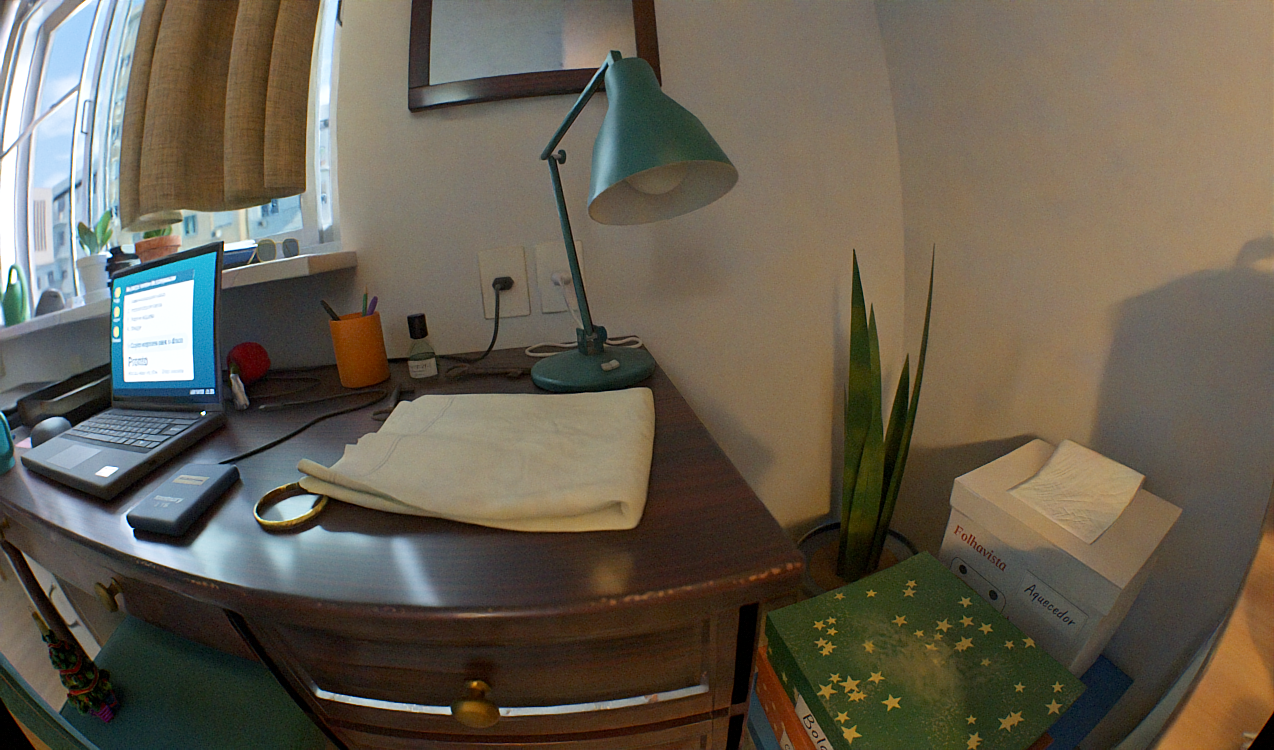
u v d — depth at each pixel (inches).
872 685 11.54
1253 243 6.39
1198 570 7.32
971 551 16.98
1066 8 14.05
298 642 8.25
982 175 24.99
